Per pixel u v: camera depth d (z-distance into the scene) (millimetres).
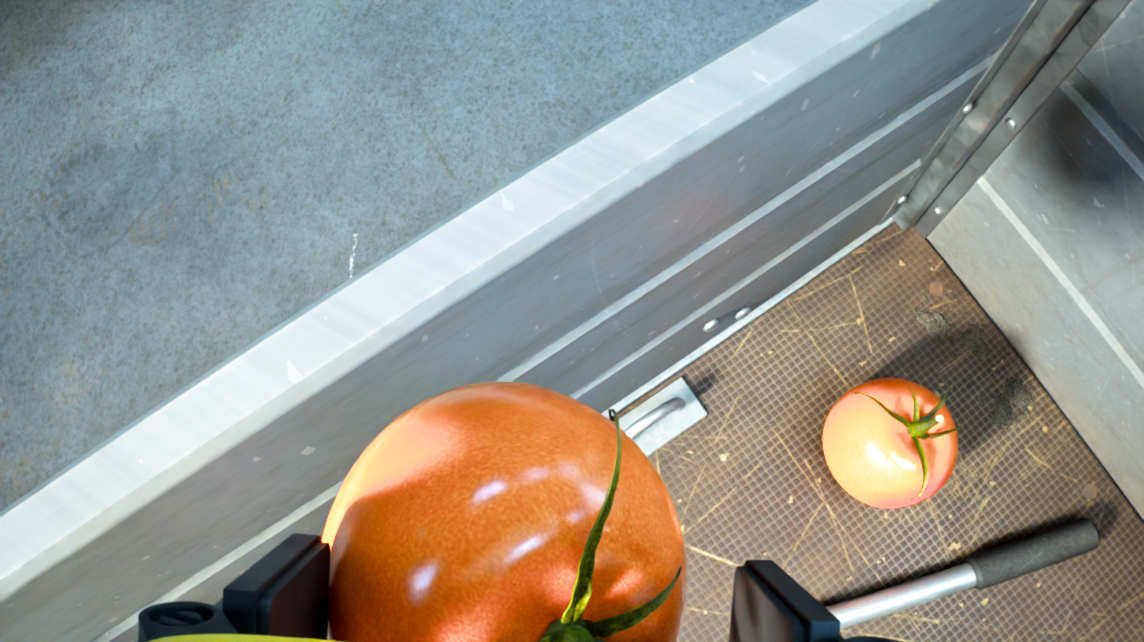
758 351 539
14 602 213
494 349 283
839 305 546
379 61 1289
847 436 455
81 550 212
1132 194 356
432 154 1226
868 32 244
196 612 108
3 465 1108
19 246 1227
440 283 224
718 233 340
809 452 516
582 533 137
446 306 226
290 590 122
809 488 508
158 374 1140
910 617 478
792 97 246
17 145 1293
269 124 1264
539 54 1272
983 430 512
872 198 466
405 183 1213
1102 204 378
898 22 247
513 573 131
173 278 1188
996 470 503
